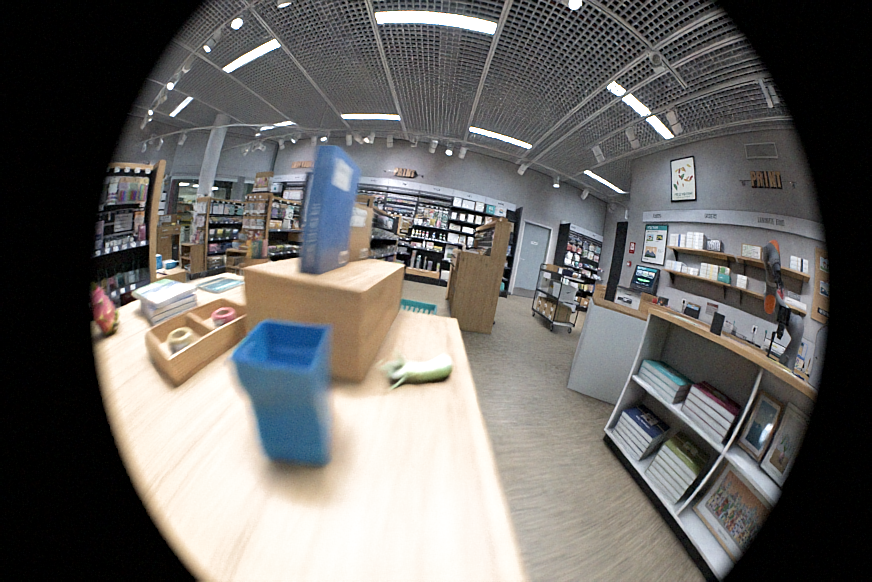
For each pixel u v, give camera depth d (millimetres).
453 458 200
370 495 135
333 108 3307
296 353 181
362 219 491
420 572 78
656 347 1001
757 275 725
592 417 1368
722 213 1238
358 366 281
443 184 5489
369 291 288
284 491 98
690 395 583
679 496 377
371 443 193
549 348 2719
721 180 1148
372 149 5069
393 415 245
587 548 424
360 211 471
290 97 2513
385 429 219
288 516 80
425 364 333
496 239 2635
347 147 4955
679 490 397
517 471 906
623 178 3986
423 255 5741
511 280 6186
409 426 234
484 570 84
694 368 726
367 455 177
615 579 219
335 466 150
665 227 2403
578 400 1599
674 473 480
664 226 2424
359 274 359
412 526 117
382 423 227
